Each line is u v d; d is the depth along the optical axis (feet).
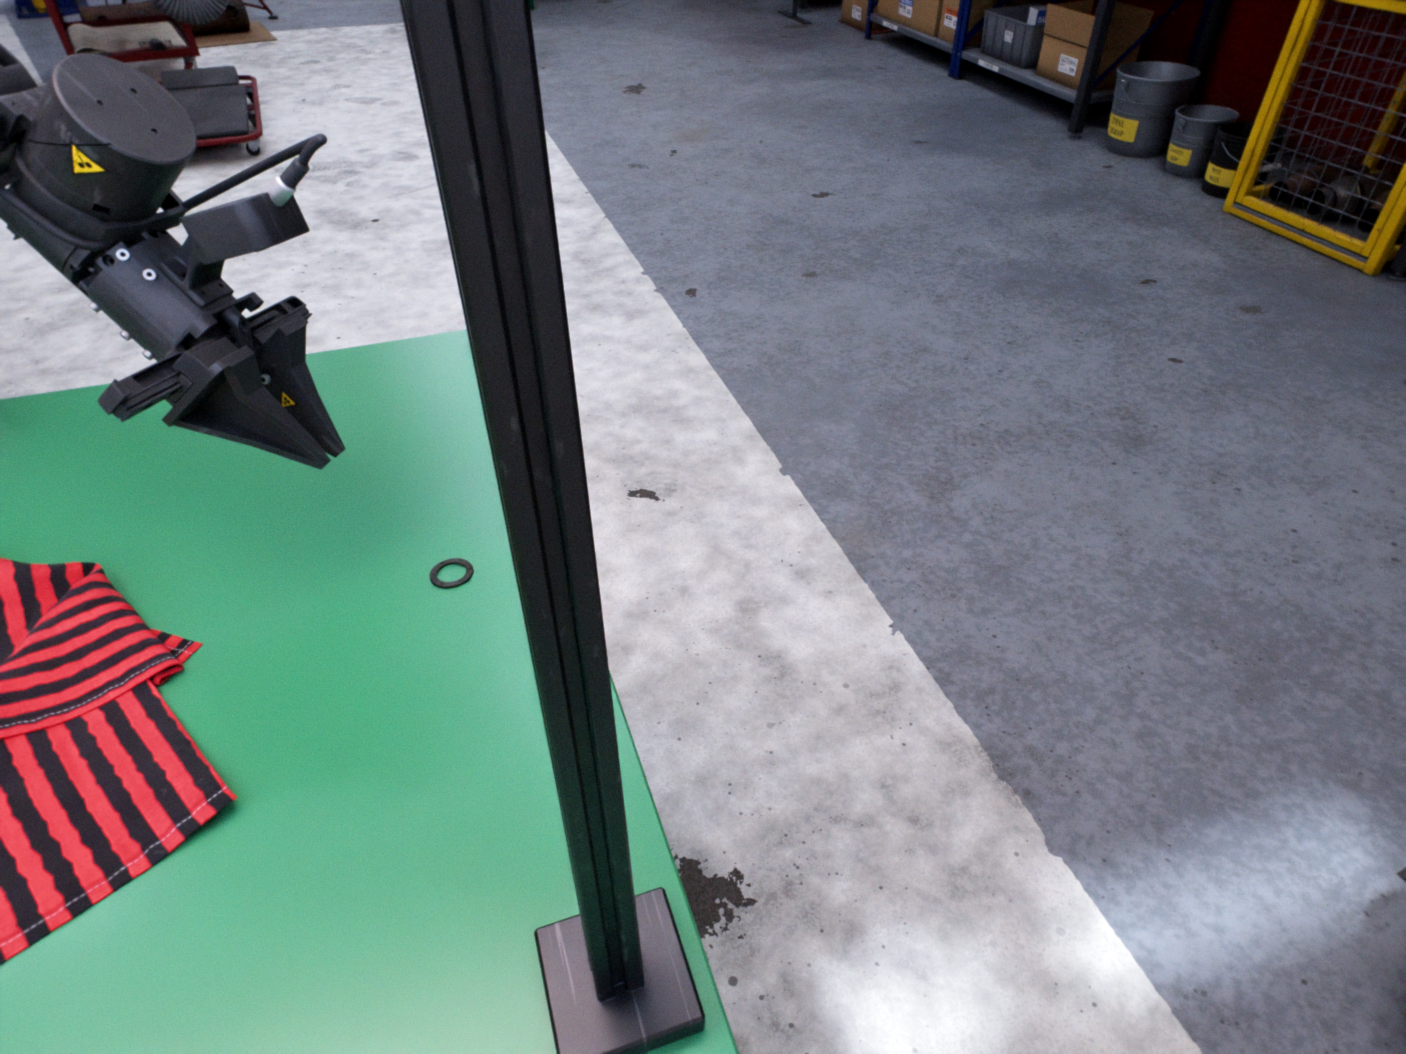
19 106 1.513
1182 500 5.994
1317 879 3.959
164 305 1.665
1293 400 6.911
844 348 7.675
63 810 1.497
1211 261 8.869
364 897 1.395
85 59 1.510
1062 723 4.601
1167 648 4.987
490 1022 1.253
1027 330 7.863
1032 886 3.934
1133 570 5.475
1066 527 5.796
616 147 11.986
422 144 12.158
